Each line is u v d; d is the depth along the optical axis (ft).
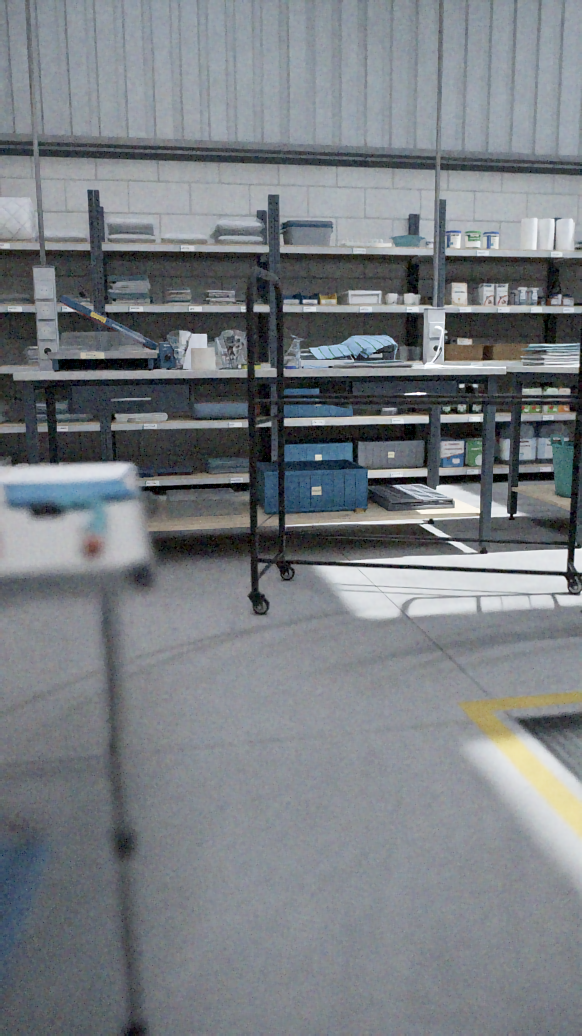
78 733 6.637
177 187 19.126
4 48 18.101
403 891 4.616
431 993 3.862
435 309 14.225
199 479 18.535
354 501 12.869
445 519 15.452
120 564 3.026
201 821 5.345
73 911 4.469
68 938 4.257
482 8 19.741
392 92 19.744
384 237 20.236
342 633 9.028
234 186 19.353
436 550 12.934
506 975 3.970
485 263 20.710
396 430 21.274
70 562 3.079
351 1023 3.690
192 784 5.818
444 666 8.022
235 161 19.231
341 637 8.897
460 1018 3.711
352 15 19.232
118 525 3.776
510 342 21.372
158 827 5.279
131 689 7.528
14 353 19.185
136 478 5.287
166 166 18.990
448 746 6.355
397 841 5.100
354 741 6.455
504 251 18.794
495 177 20.447
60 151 18.499
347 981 3.944
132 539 3.472
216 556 12.673
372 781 5.836
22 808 5.517
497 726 6.689
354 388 11.760
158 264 19.386
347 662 8.155
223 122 19.178
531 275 21.117
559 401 8.542
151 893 4.618
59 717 6.941
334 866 4.853
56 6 18.111
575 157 20.320
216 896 4.588
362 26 19.388
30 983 3.946
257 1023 3.696
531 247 18.999
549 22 20.097
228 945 4.198
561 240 19.122
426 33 19.618
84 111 18.586
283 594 10.566
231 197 19.389
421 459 19.684
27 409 10.991
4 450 19.575
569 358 14.124
